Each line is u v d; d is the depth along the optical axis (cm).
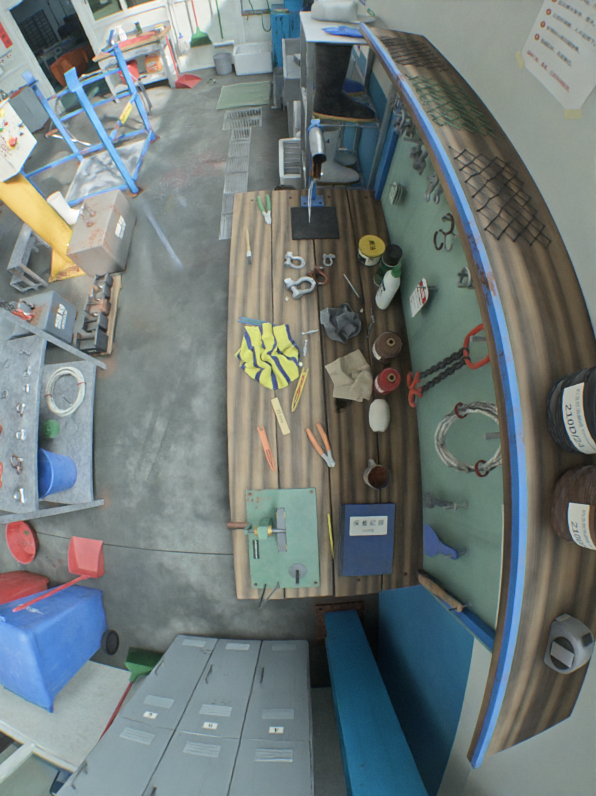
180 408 196.4
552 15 14.3
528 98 31.9
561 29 15.1
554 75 23.2
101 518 183.3
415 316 107.4
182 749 67.6
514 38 25.7
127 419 195.2
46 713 88.8
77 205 232.0
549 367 33.2
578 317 34.5
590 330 34.2
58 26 300.6
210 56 262.5
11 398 130.3
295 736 80.7
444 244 72.0
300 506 106.5
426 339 99.4
